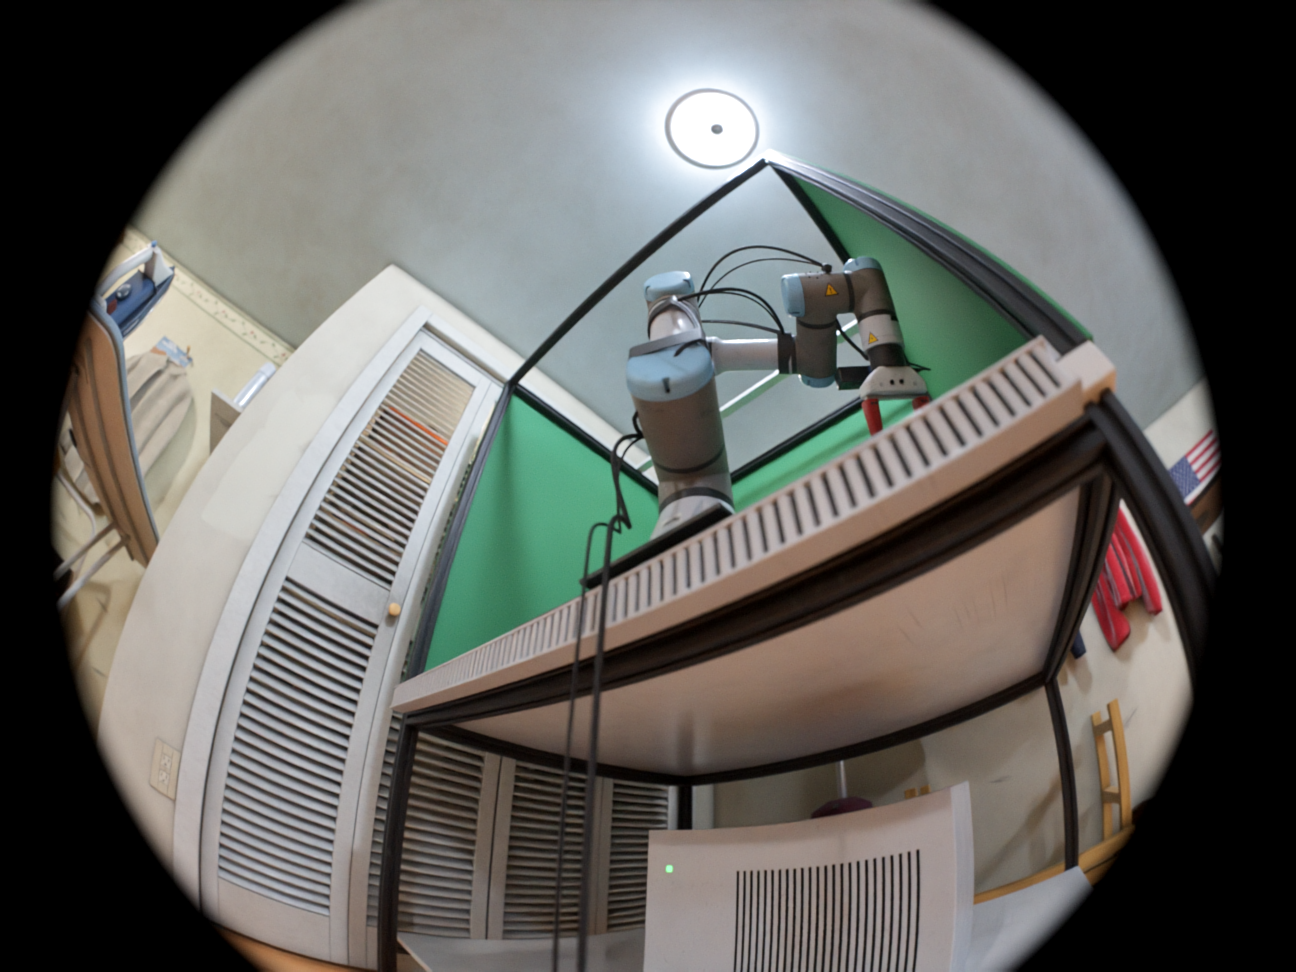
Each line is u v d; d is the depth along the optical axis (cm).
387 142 104.0
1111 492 18.0
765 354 62.9
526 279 158.1
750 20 71.6
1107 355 136.6
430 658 84.9
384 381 128.1
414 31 66.7
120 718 31.4
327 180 109.9
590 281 159.4
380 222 131.0
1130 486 12.7
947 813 29.6
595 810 117.7
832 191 52.4
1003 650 46.6
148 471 94.2
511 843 93.6
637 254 106.0
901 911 25.9
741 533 29.2
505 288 160.8
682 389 41.2
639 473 172.7
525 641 43.0
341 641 88.1
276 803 56.5
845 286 50.6
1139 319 107.5
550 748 86.6
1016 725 87.3
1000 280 23.6
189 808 36.3
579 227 141.6
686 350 43.3
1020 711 88.4
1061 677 81.7
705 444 46.9
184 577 58.5
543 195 130.9
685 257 150.3
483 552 108.0
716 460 49.6
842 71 81.5
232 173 87.6
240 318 146.9
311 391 102.6
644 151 117.8
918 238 32.7
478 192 127.6
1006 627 40.2
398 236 137.4
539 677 45.5
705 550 30.9
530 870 93.1
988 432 18.2
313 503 95.4
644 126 110.0
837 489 24.9
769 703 55.3
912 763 108.1
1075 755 65.2
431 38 71.5
